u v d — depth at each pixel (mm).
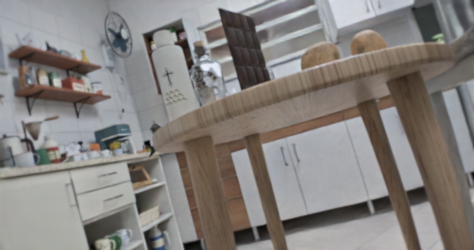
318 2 3123
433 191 361
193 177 426
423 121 362
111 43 3222
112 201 1990
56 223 1542
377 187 2399
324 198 2484
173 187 2768
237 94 296
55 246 1491
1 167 1666
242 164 2635
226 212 426
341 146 2463
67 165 1702
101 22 3372
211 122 313
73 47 2825
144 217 2327
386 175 704
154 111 3449
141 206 2743
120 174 2142
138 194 2751
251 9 3272
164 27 3232
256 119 397
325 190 2483
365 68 283
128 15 3543
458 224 347
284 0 3203
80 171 1809
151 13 3480
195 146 425
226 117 304
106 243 1934
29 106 2181
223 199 427
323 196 2485
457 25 478
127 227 2223
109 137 2599
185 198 2741
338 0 2731
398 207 699
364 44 388
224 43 3339
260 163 760
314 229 2540
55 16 2695
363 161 2425
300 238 2417
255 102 289
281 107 339
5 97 2005
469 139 2257
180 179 2755
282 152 2520
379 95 653
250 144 763
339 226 2435
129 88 3521
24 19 2332
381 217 2352
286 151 2556
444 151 358
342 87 315
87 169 1866
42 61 2353
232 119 320
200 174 421
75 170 1775
